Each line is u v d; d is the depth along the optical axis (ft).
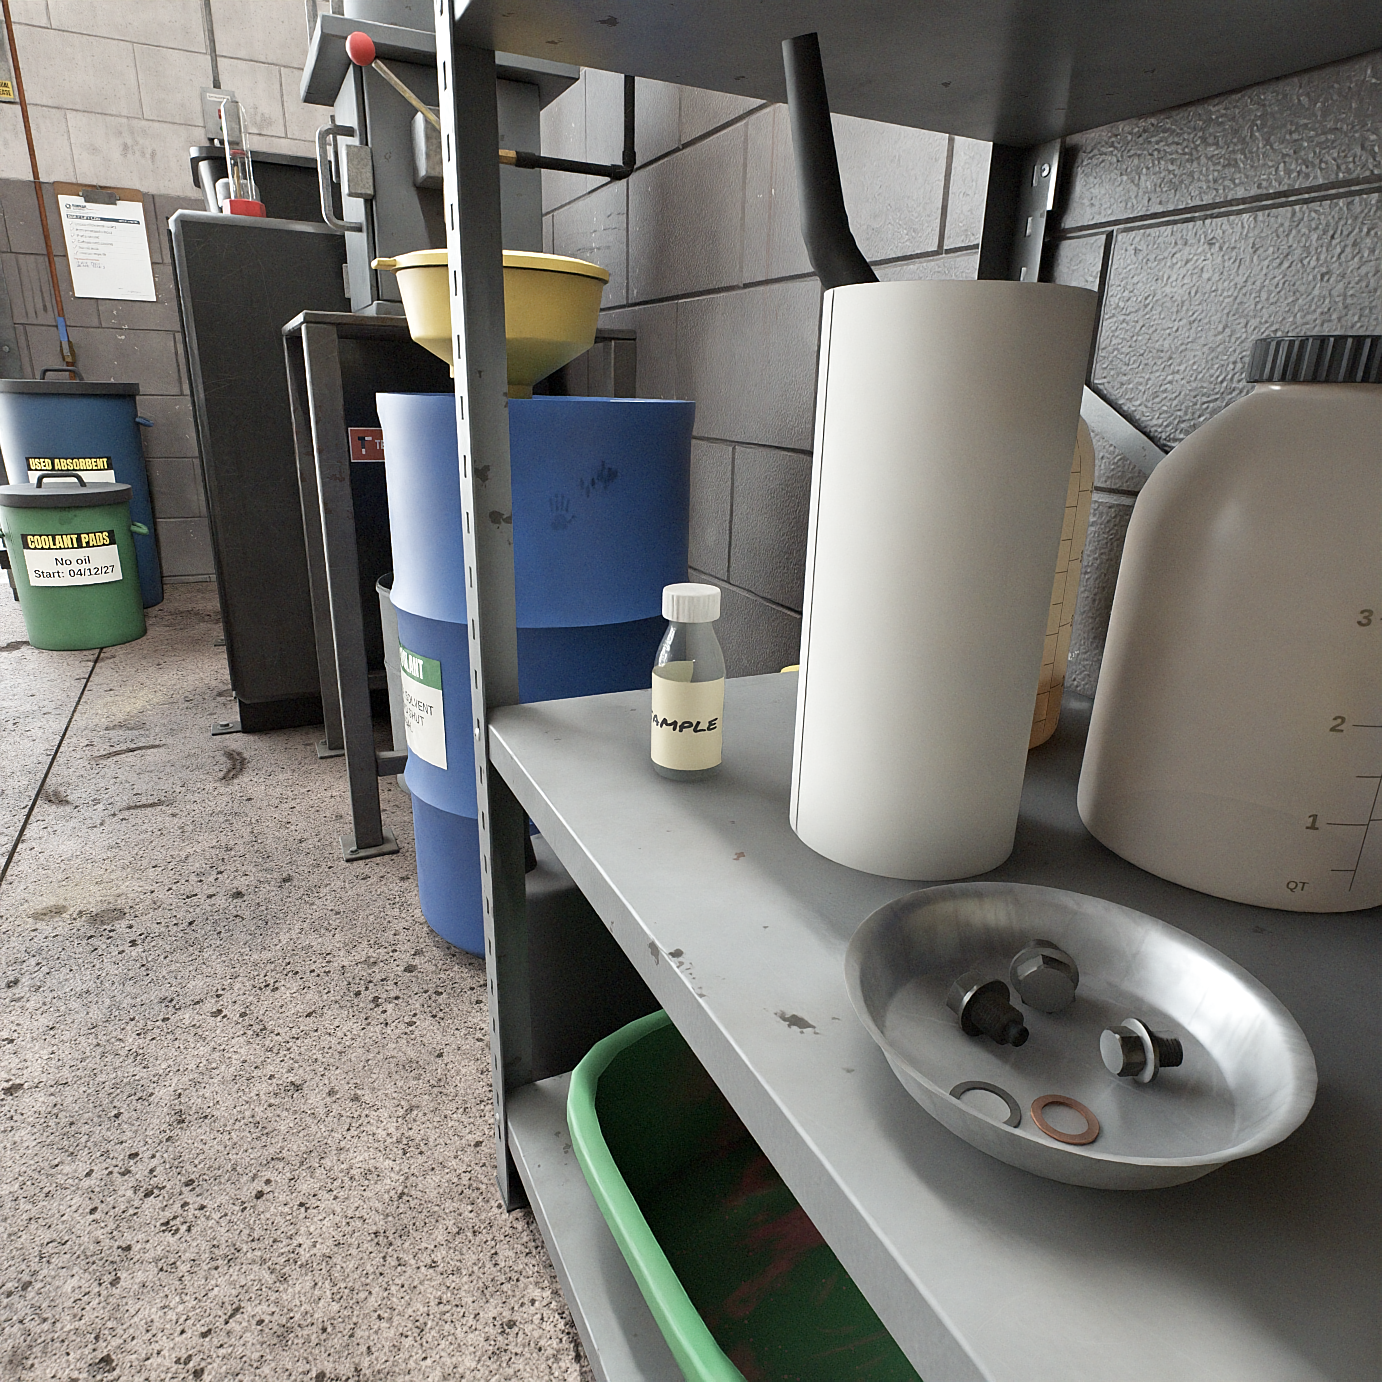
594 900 1.587
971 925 1.251
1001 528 1.352
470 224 1.951
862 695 1.472
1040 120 2.228
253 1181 2.735
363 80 4.015
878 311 1.308
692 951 1.322
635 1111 2.294
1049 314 1.268
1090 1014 1.139
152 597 9.392
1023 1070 1.041
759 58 1.868
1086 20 1.634
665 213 4.547
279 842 4.729
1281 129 1.936
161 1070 3.159
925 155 2.885
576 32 1.759
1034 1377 0.760
